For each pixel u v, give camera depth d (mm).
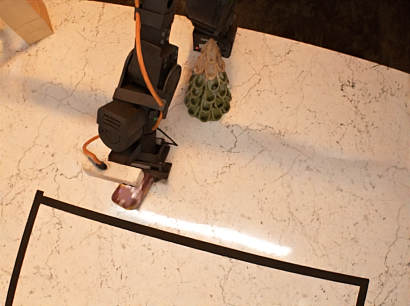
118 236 547
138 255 537
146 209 560
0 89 634
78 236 547
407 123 604
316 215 554
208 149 591
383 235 541
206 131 602
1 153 592
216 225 551
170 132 602
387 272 522
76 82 635
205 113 584
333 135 597
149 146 473
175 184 573
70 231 549
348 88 627
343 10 1658
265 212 557
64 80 637
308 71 638
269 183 572
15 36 674
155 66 364
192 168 581
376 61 1562
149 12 323
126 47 657
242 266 531
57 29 676
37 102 623
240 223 552
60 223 553
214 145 593
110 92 627
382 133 598
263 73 637
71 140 599
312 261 531
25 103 623
